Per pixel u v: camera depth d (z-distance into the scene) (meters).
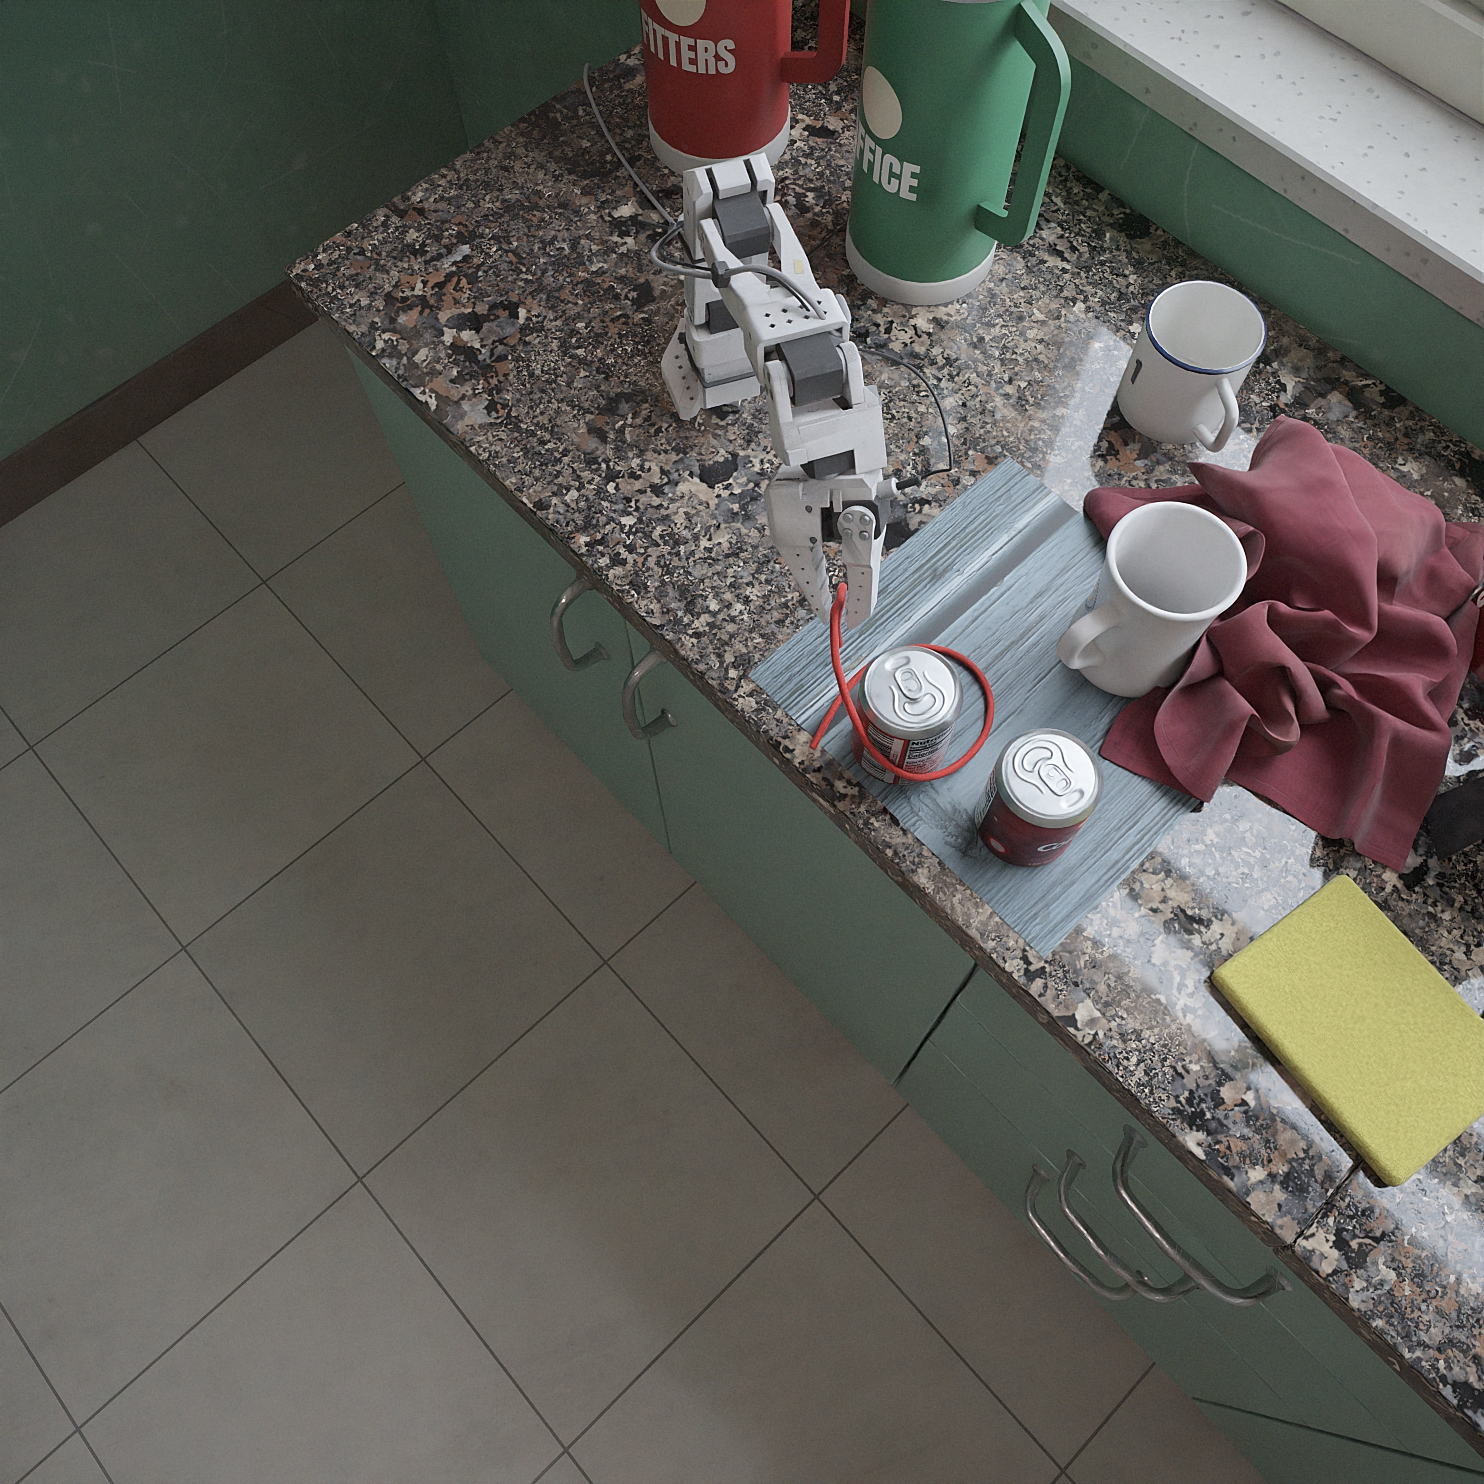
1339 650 0.864
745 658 0.906
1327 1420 0.998
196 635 1.850
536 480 0.970
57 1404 1.445
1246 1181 0.759
